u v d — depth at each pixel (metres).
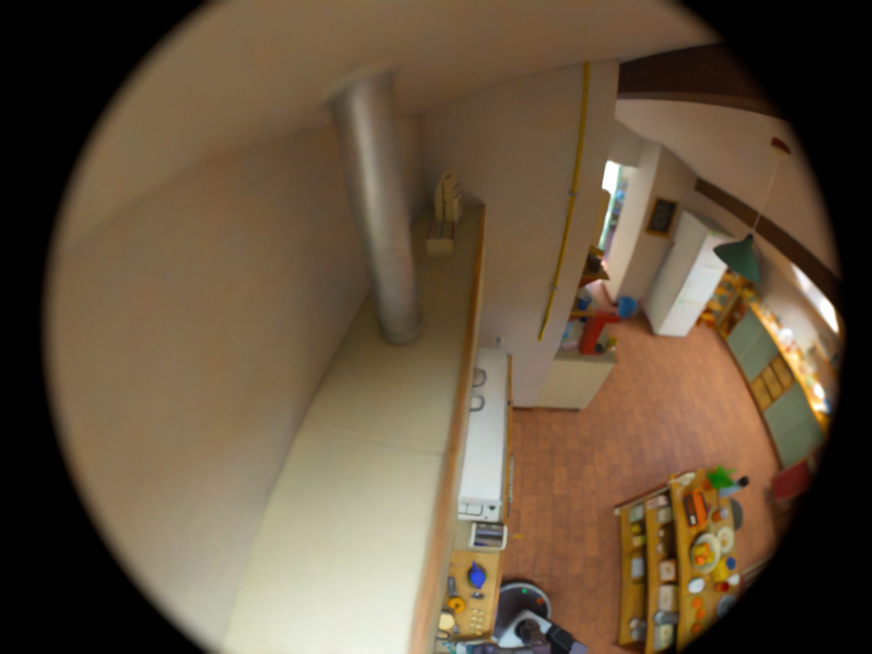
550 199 1.254
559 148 1.060
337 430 0.481
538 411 2.687
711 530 0.863
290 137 0.364
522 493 2.085
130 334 0.164
